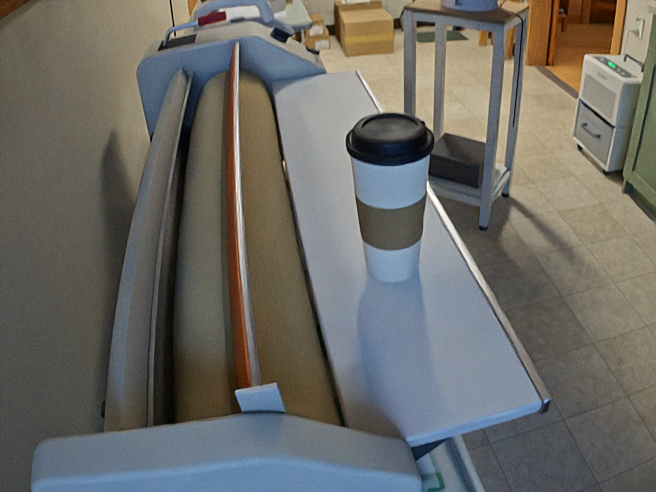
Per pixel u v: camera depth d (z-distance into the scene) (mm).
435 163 2096
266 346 456
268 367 438
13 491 361
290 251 606
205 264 535
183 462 308
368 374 483
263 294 508
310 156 785
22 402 437
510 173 2209
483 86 3254
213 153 714
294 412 412
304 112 905
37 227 565
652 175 2084
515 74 1940
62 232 651
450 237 638
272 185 692
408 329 526
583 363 1597
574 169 2491
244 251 463
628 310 1770
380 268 566
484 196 2014
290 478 338
